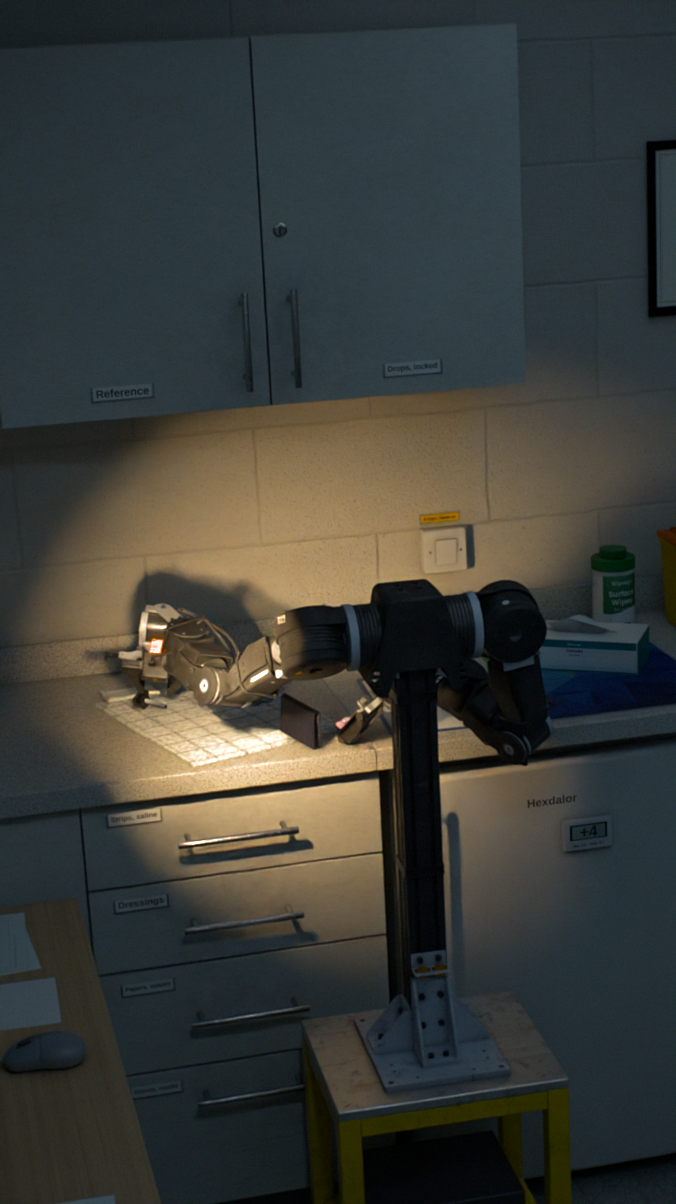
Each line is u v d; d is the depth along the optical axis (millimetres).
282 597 3954
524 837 3552
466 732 3475
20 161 3357
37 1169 2531
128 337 3469
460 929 3566
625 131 3892
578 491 4048
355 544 3964
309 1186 3618
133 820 3372
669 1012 3708
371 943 3531
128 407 3498
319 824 3454
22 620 3843
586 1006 3664
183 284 3469
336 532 3949
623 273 3960
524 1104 3203
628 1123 3745
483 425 3967
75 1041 2783
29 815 3328
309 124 3455
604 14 3828
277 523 3916
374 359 3581
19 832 3331
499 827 3536
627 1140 3753
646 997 3689
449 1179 3352
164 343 3486
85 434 3786
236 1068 3528
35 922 3240
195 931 3400
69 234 3404
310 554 3947
